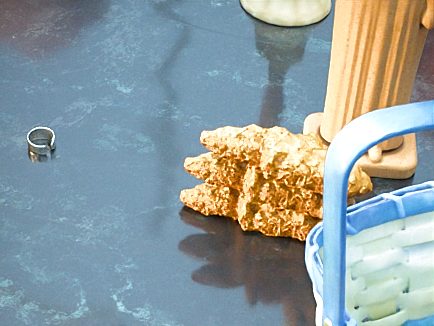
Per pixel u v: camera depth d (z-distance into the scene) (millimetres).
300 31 1046
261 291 808
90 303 789
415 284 745
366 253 725
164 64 995
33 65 982
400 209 718
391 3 821
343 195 573
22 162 890
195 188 859
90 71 981
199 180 889
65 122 929
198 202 854
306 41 1035
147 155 906
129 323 778
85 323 776
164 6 1061
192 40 1024
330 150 574
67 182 877
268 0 1050
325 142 913
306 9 1051
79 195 867
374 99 873
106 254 824
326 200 592
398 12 825
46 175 881
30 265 811
